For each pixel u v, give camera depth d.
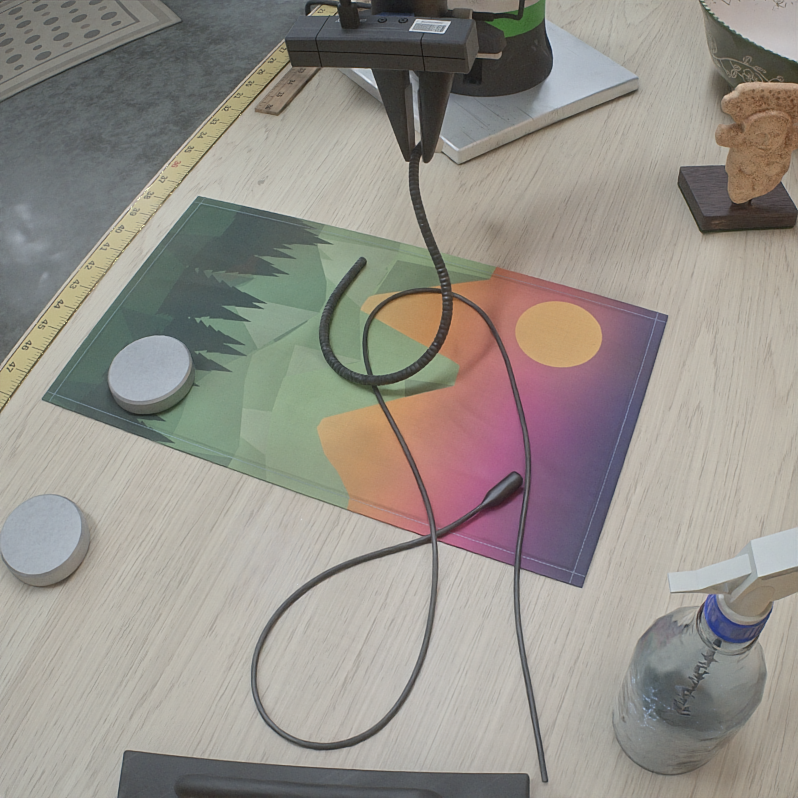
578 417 0.693
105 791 0.539
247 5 2.880
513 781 0.522
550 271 0.787
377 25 0.570
